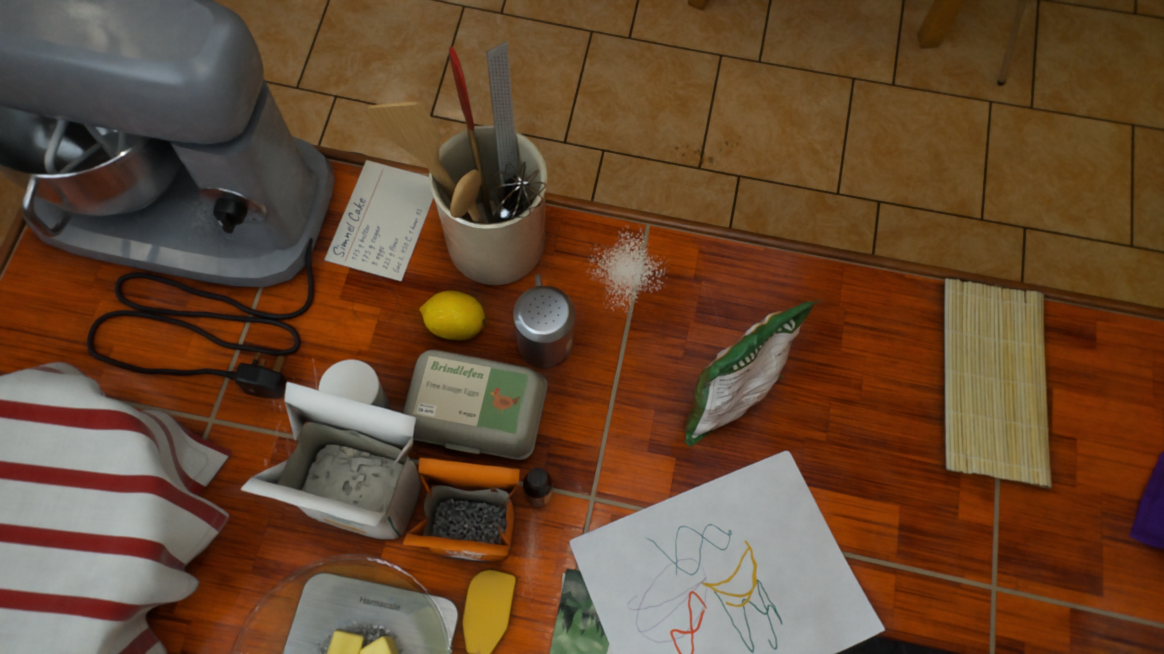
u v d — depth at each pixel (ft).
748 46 8.138
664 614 3.525
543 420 3.800
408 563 3.583
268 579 3.550
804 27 8.223
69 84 3.077
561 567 3.593
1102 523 3.719
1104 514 3.732
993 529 3.698
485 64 7.997
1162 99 8.035
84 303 3.928
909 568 3.637
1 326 3.882
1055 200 7.664
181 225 3.937
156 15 3.058
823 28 8.224
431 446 3.748
